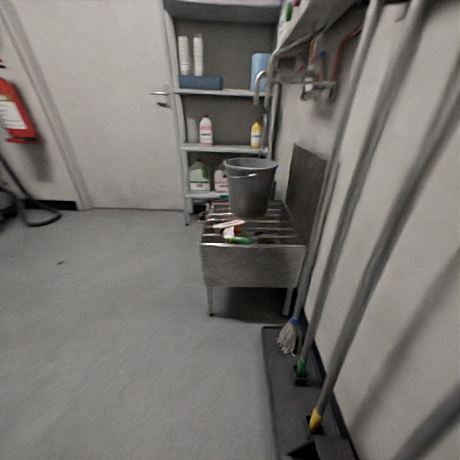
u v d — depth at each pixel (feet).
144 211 7.433
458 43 1.250
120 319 3.608
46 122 6.080
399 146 1.567
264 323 3.595
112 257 5.085
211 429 2.434
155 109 6.119
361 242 1.954
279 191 5.493
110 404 2.623
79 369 2.953
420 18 1.145
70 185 6.900
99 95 5.983
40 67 5.748
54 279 4.417
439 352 1.269
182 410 2.568
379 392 1.748
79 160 6.782
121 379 2.841
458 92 0.881
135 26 5.354
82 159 6.767
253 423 2.485
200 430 2.426
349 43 2.347
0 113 5.521
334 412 2.454
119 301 3.937
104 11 5.259
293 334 2.941
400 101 1.590
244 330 3.469
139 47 5.519
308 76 2.722
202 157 6.489
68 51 5.588
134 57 5.606
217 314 3.725
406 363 1.486
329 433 2.360
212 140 5.705
